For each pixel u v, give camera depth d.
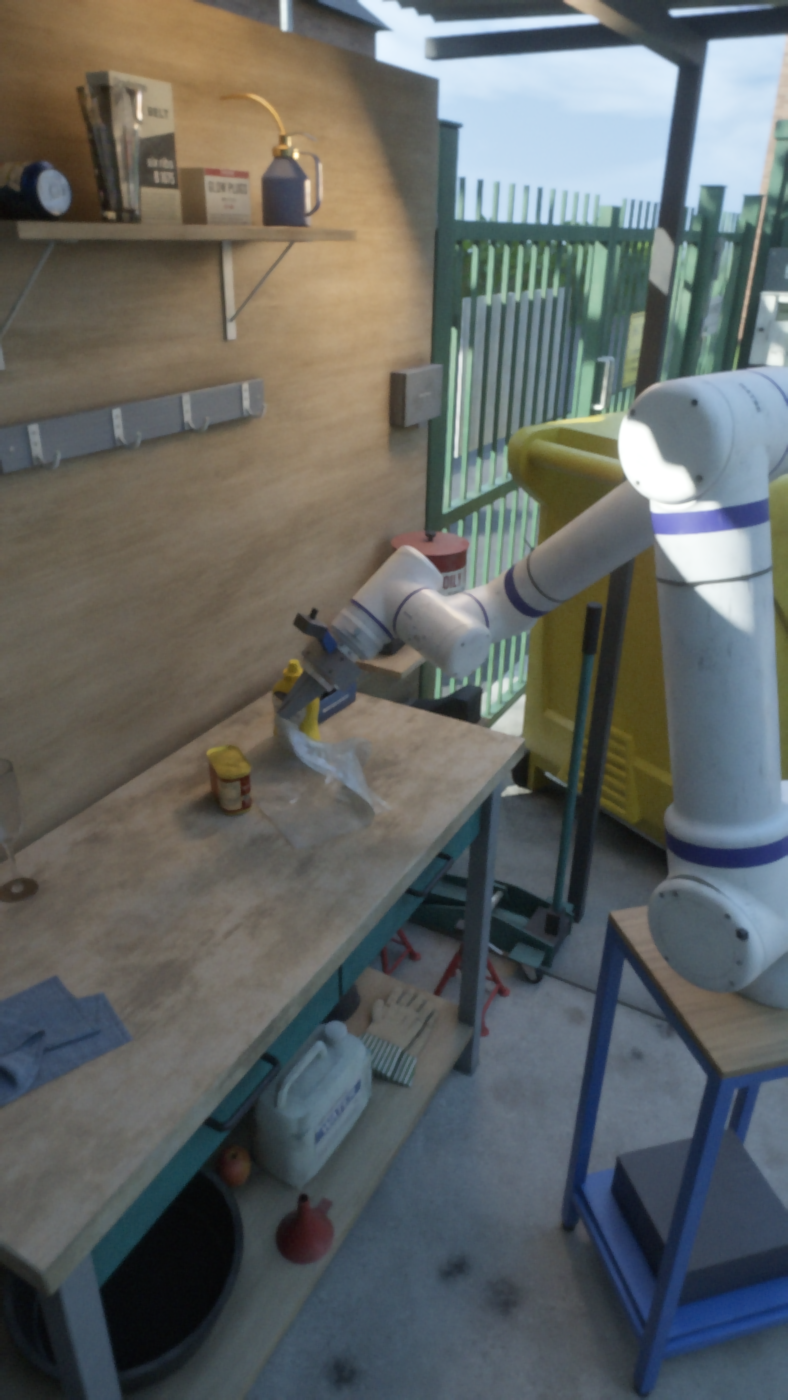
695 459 0.986
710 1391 1.597
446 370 2.415
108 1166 0.977
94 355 1.368
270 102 1.566
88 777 1.571
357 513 2.143
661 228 1.868
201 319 1.545
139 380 1.457
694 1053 1.287
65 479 1.376
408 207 2.021
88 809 1.576
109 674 1.556
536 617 1.520
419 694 2.776
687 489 1.004
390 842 1.505
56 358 1.310
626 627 2.674
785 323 5.565
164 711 1.705
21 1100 1.049
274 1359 1.630
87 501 1.423
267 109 1.417
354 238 1.528
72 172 1.261
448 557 2.160
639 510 1.262
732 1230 1.598
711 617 1.050
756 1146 2.029
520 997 2.414
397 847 1.493
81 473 1.400
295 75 1.604
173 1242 1.645
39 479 1.334
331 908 1.356
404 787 1.655
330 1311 1.704
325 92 1.685
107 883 1.399
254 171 1.572
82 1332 1.010
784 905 1.139
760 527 1.031
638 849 3.006
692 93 1.753
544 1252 1.810
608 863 2.936
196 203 1.331
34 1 1.154
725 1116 1.265
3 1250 0.905
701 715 1.091
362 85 1.775
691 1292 1.566
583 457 2.486
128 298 1.398
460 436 2.816
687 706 1.101
